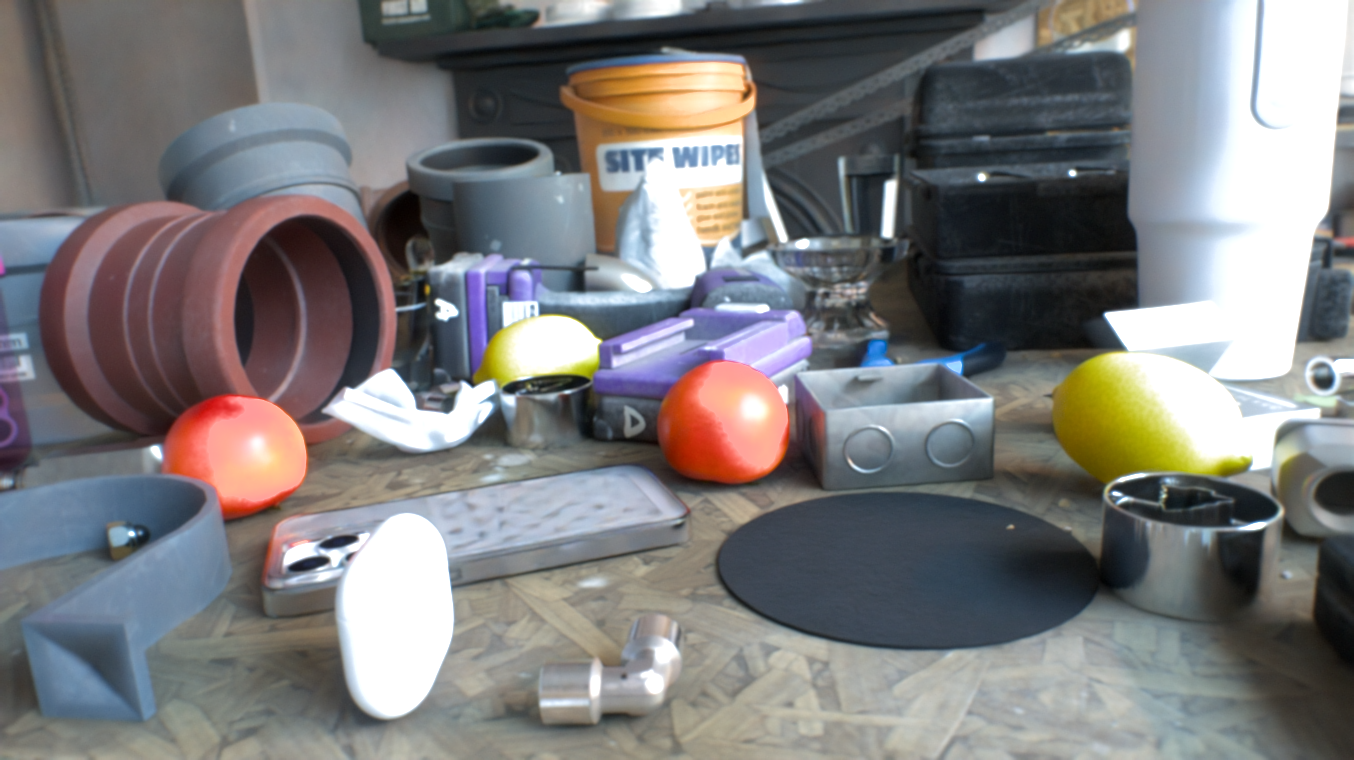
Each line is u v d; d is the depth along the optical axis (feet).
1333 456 1.005
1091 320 2.025
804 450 1.437
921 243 2.444
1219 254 1.665
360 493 1.406
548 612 0.996
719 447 1.277
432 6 7.088
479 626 0.975
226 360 1.485
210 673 0.914
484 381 1.767
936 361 1.798
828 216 7.303
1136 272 1.984
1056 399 1.234
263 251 1.862
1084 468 1.214
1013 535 1.105
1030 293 2.028
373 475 1.487
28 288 1.750
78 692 0.843
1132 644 0.866
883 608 0.950
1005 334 2.060
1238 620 0.896
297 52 7.903
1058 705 0.780
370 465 1.539
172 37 9.426
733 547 1.119
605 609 0.995
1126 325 1.403
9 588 1.141
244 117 2.117
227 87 9.435
